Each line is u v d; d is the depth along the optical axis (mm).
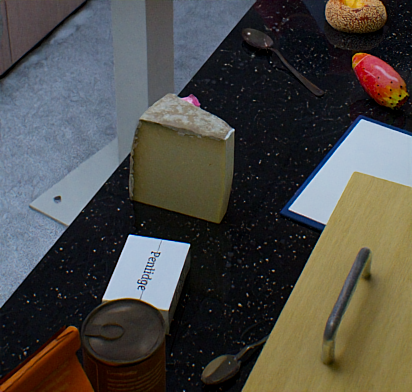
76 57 3167
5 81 3044
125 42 2354
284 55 1527
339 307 832
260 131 1369
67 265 1159
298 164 1312
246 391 807
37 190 2644
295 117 1397
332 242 945
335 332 818
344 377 819
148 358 918
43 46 3216
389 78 1395
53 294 1123
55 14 3206
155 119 1179
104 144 2802
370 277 909
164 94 2446
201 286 1134
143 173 1223
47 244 2479
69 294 1123
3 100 2973
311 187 1267
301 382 814
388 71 1402
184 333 1079
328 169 1297
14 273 2400
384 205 988
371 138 1352
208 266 1159
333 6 1586
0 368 1041
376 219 972
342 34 1579
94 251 1177
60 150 2779
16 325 1087
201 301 1116
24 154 2762
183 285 1132
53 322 1090
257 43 1553
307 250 1182
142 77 2371
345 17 1570
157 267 1108
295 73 1478
